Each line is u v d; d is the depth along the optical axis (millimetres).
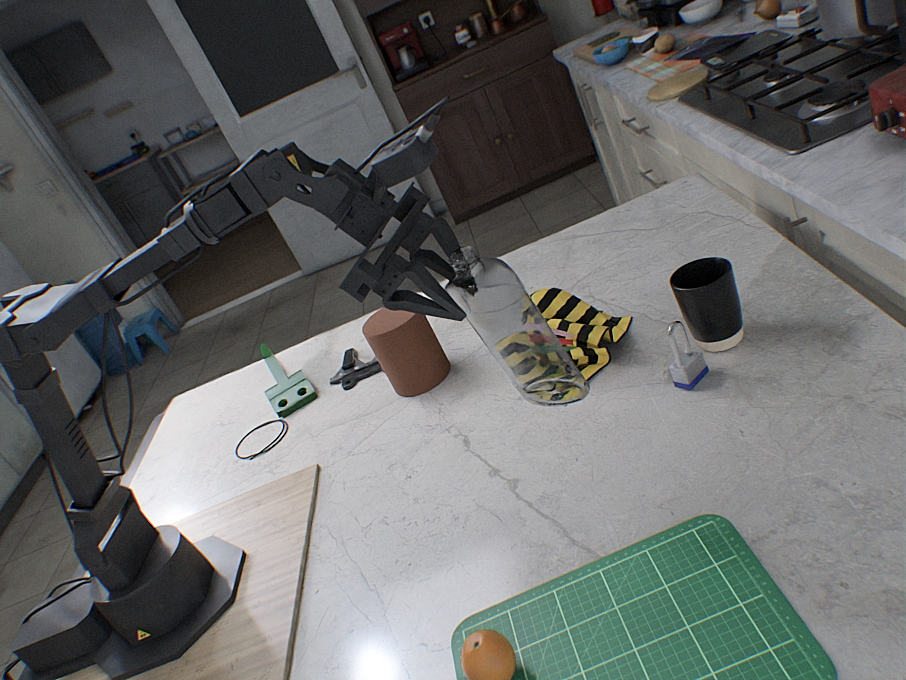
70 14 6487
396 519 984
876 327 913
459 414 1128
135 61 6685
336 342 1537
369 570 923
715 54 1988
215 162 7114
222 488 1236
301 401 1353
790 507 747
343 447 1186
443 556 890
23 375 824
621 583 750
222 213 732
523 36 4116
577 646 711
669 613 700
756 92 1660
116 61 6672
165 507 1261
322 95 4388
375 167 666
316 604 912
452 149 4349
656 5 2611
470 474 998
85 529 904
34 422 854
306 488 1115
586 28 4505
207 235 739
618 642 697
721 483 809
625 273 1279
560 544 830
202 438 1422
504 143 4353
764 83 1680
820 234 1326
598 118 2800
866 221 1081
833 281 1023
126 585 938
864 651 605
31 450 3901
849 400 833
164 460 1410
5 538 3547
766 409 873
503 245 4018
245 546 1056
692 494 812
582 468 918
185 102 6865
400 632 820
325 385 1394
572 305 1108
